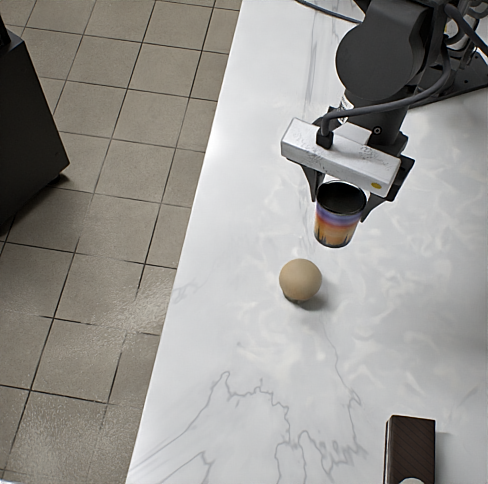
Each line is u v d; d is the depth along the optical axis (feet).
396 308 3.128
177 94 7.433
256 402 2.929
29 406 5.883
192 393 2.945
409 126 3.596
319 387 2.960
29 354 6.094
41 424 5.814
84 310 6.287
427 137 3.564
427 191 3.414
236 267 3.219
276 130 3.580
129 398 5.919
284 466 2.809
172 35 7.821
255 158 3.499
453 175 3.458
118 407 5.882
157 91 7.451
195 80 7.524
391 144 2.020
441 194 3.407
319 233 2.325
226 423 2.888
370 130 1.960
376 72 1.681
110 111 7.324
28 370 6.028
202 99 7.410
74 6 8.020
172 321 3.094
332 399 2.936
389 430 2.781
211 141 3.546
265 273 3.205
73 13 7.969
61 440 5.754
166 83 7.502
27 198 6.535
